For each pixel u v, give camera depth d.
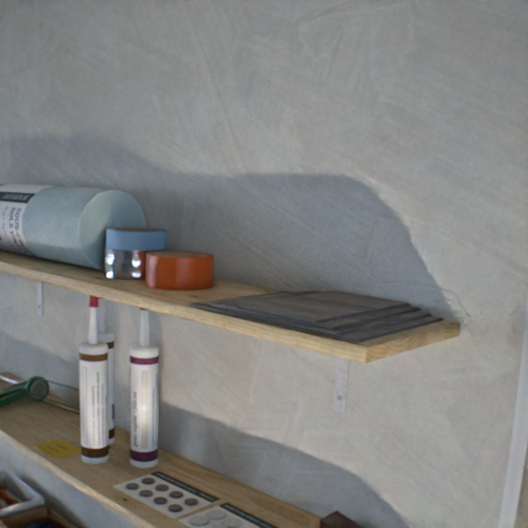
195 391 1.213
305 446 1.048
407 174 0.904
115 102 1.330
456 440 0.873
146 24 1.256
